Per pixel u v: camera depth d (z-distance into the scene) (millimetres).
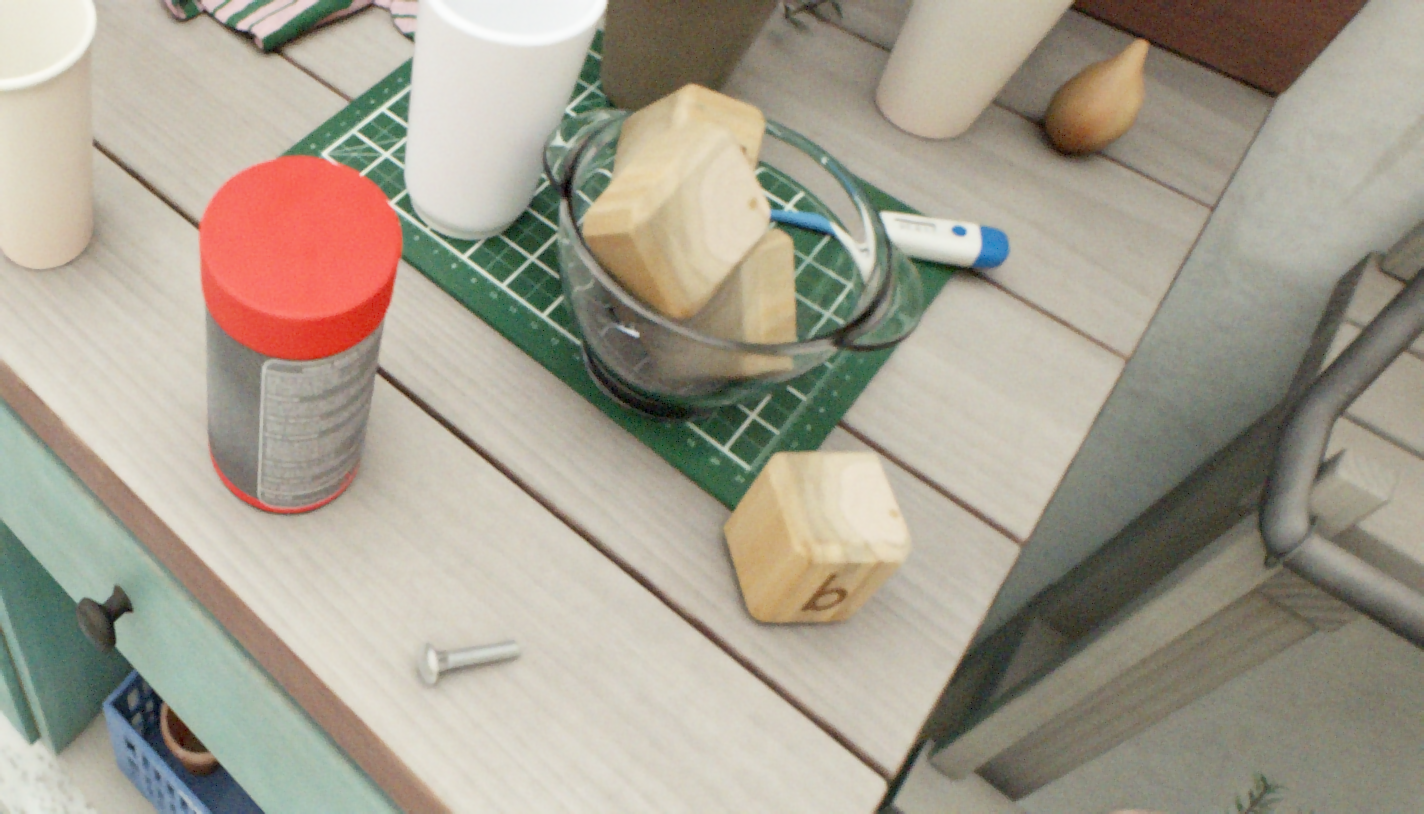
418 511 383
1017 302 432
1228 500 580
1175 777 743
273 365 319
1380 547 420
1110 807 797
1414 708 607
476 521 380
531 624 358
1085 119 459
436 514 382
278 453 353
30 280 450
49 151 400
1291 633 467
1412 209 495
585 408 407
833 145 485
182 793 971
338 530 380
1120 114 453
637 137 373
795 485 329
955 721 805
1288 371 565
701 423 398
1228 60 500
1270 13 481
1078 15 534
